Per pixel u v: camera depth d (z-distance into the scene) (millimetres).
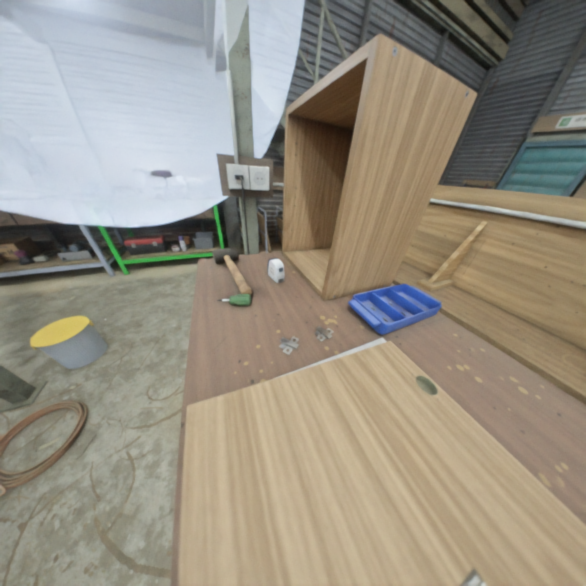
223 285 542
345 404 240
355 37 2150
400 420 232
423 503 165
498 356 380
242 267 658
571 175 2491
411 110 303
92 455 717
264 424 204
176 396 961
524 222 505
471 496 174
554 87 2438
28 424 771
